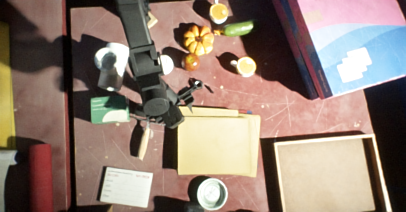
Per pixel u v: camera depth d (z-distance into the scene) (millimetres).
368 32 776
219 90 882
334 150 868
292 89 904
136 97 856
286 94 898
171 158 828
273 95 894
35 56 835
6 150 747
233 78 894
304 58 853
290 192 831
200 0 940
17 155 766
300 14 781
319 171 851
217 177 828
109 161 812
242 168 806
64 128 801
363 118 904
